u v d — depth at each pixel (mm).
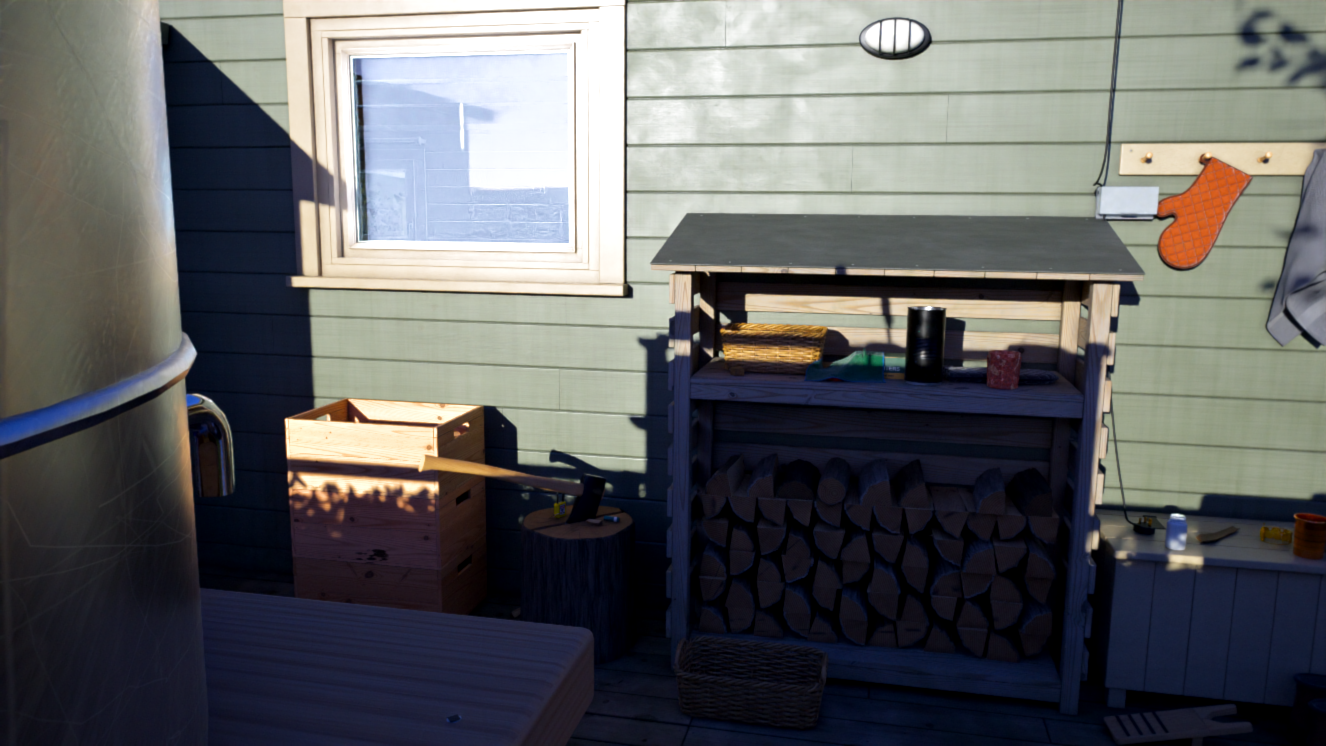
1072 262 2395
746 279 3009
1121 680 2592
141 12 141
